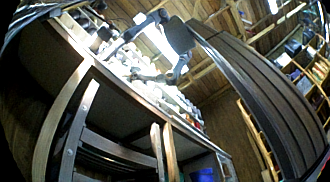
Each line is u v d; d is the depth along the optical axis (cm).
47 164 38.0
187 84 260.1
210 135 267.6
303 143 12.8
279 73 26.0
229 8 200.1
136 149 113.4
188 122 207.5
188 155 149.9
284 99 21.9
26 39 34.1
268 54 275.0
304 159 10.5
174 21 87.2
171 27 86.2
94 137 37.2
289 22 225.7
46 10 7.4
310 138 12.0
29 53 40.7
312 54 129.9
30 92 48.8
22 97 39.9
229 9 201.8
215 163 132.3
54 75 55.8
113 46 83.4
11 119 22.6
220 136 251.1
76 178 22.0
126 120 88.2
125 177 58.7
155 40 182.0
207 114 307.7
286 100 21.3
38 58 45.6
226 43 47.7
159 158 59.4
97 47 56.9
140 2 174.4
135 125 93.1
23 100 40.3
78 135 31.8
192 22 87.3
